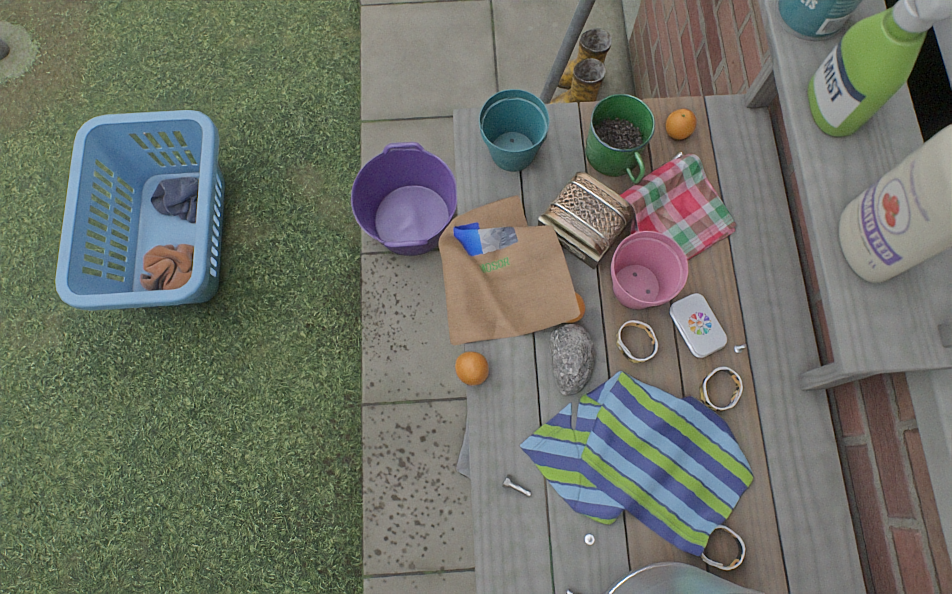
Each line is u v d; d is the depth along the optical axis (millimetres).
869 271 664
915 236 583
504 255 1001
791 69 756
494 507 934
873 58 627
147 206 1981
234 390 1829
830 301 679
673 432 939
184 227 1962
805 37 764
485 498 937
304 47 2142
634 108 1034
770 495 938
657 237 954
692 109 1113
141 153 1908
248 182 2007
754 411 971
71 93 2095
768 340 1001
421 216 1971
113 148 1860
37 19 2174
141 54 2136
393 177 1941
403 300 1901
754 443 958
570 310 960
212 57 2130
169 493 1753
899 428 834
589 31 1923
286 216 1975
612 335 1004
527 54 2133
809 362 992
